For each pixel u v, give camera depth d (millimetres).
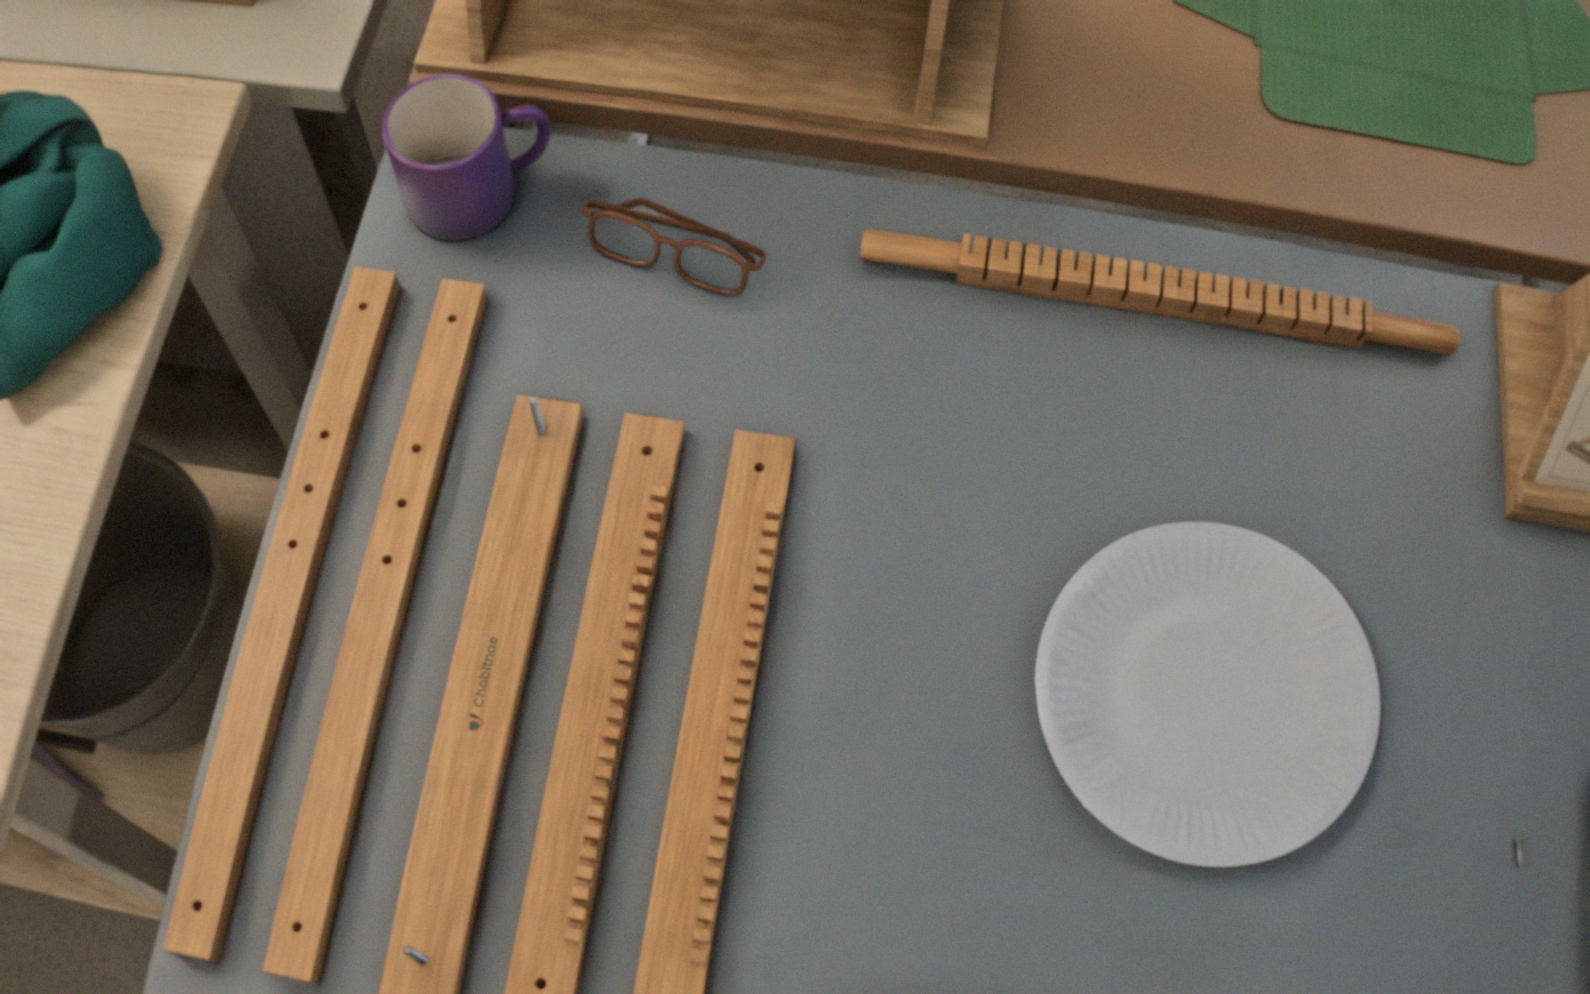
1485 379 1126
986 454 1085
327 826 944
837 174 1173
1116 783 986
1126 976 946
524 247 1138
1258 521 1072
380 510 1030
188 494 1493
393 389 1088
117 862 1186
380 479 1061
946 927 955
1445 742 1012
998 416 1097
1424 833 987
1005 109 1204
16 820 1036
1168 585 1046
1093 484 1079
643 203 1133
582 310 1119
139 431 2010
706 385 1098
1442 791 999
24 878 1557
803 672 1018
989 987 941
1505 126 1220
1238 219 1202
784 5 1223
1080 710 1005
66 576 981
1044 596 1045
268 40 1235
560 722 982
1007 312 1131
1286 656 1033
